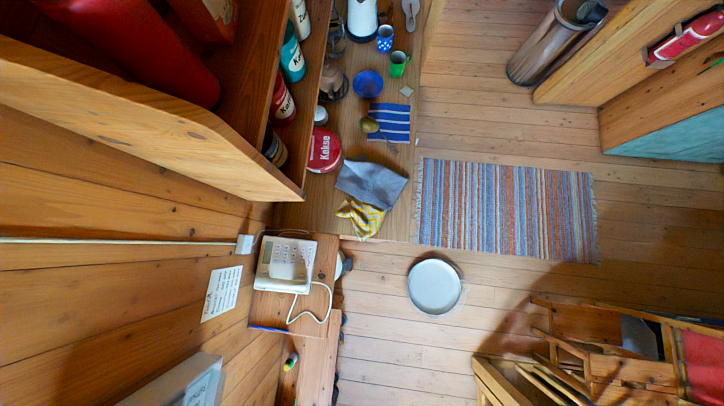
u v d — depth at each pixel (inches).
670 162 77.84
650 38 56.95
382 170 43.41
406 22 50.52
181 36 17.14
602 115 80.44
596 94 76.85
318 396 52.59
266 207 38.29
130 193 16.35
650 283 70.72
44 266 12.31
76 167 13.22
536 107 83.79
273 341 47.96
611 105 77.67
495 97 85.25
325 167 42.11
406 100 47.46
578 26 62.53
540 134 81.70
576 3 64.76
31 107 10.41
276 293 36.46
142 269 17.84
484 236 75.31
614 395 48.97
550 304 62.37
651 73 66.62
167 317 20.62
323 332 35.05
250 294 35.81
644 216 74.72
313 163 42.24
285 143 27.02
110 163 14.91
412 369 68.75
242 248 30.28
